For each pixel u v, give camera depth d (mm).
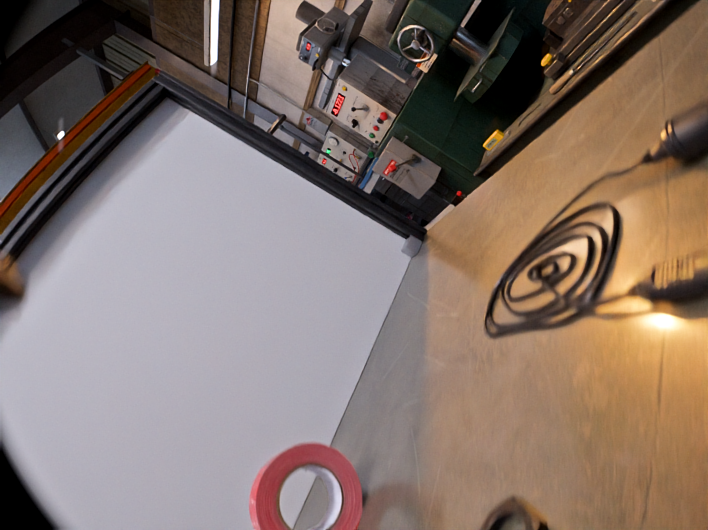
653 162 242
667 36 321
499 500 223
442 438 319
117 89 3580
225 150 684
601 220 283
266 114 4293
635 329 204
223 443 528
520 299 323
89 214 558
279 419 569
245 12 3266
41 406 449
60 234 531
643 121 295
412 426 379
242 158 692
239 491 514
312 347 626
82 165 550
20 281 59
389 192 3379
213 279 602
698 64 262
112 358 508
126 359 516
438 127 1755
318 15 2743
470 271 458
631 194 266
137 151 621
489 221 488
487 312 358
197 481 498
